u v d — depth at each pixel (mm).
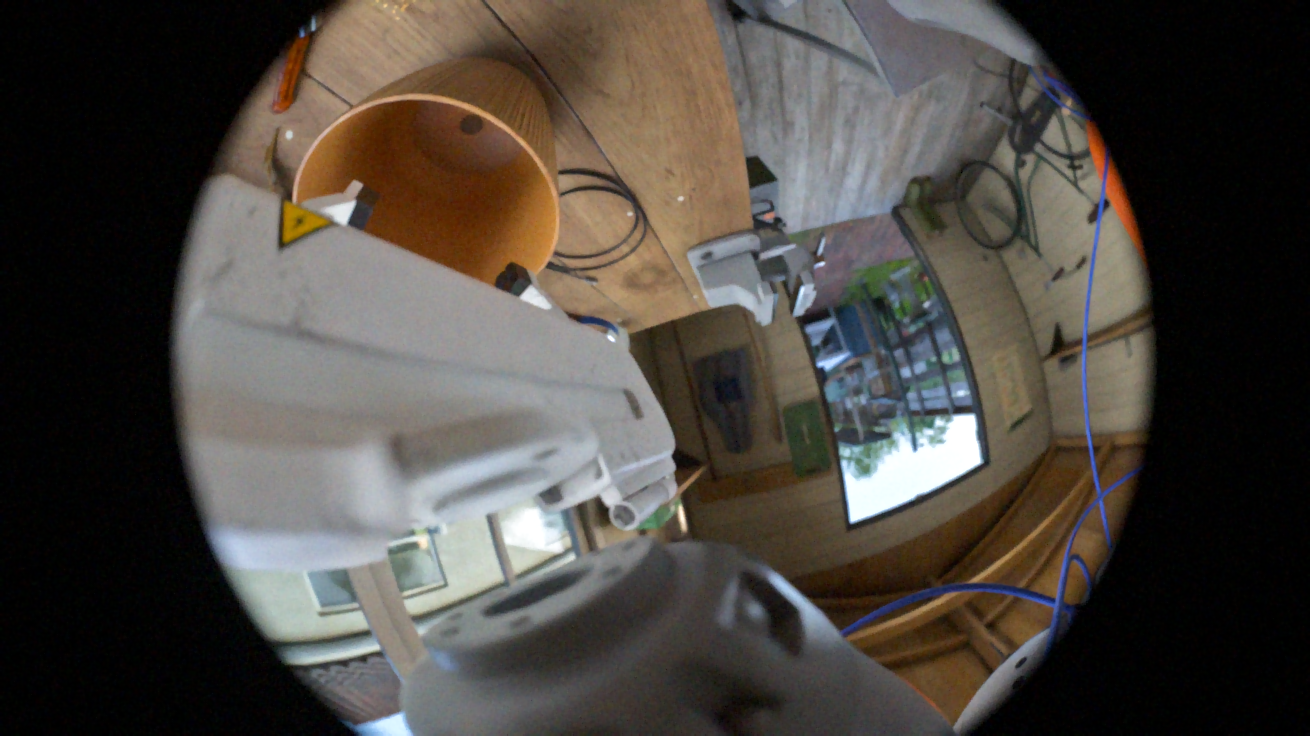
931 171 1066
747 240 438
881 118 787
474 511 51
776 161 1155
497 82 84
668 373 1809
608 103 193
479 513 55
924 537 1008
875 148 996
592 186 295
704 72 170
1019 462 778
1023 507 597
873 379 3682
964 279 1219
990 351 1067
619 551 57
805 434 1373
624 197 318
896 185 1266
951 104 508
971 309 1173
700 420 1559
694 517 1549
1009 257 965
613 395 113
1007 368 977
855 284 2856
